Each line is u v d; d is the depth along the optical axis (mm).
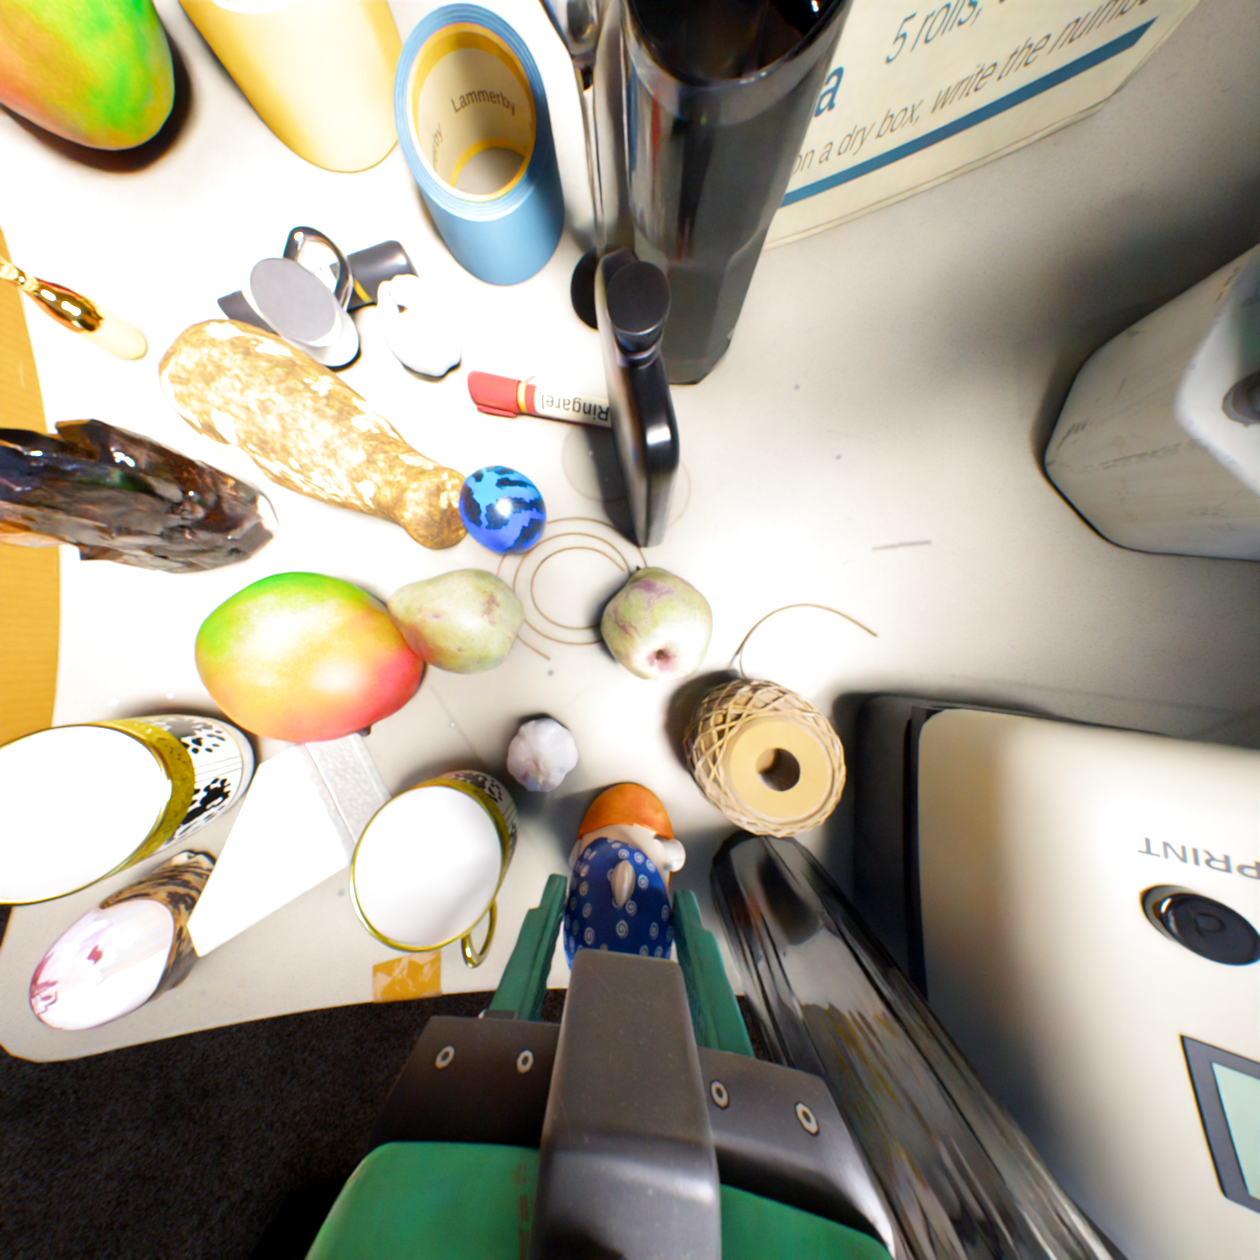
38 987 235
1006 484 254
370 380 288
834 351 266
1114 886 141
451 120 273
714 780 195
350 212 293
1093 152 261
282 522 287
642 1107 72
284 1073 1016
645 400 139
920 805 195
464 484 222
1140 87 262
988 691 249
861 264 267
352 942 269
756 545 263
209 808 243
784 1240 79
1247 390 204
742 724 191
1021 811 155
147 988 251
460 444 281
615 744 263
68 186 303
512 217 250
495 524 219
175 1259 1014
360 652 208
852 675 254
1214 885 139
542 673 269
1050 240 260
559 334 280
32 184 304
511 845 222
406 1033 1000
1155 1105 139
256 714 196
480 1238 75
